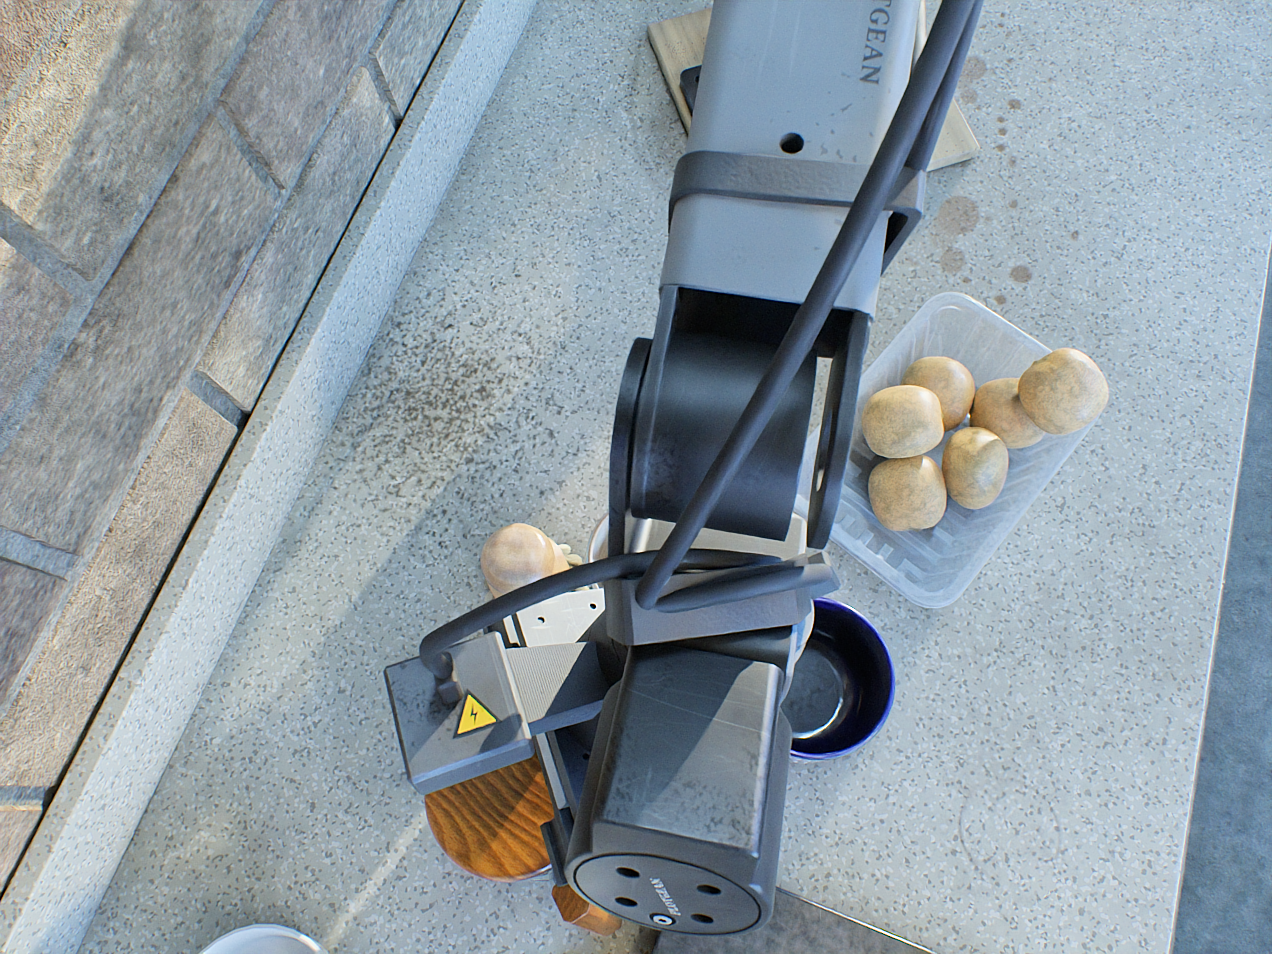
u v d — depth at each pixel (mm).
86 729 515
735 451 217
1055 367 534
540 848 428
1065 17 727
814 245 241
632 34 743
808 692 554
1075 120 694
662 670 257
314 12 518
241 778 564
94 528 472
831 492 232
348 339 626
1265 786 1359
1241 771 1367
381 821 551
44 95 371
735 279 240
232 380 545
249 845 551
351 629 591
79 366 431
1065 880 522
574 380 643
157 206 451
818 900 525
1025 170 681
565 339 654
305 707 576
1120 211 665
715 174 245
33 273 393
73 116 387
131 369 464
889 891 524
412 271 679
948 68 237
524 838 430
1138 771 539
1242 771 1367
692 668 258
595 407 635
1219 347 626
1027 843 529
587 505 611
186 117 449
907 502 561
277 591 602
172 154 453
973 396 593
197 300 496
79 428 442
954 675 563
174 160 456
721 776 236
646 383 236
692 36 724
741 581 255
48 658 470
